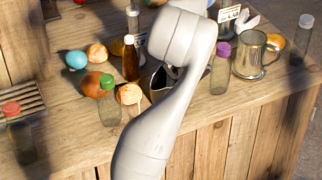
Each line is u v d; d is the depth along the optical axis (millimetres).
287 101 1454
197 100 1364
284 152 1664
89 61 1502
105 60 1504
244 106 1357
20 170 1195
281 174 1767
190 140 1365
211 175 1546
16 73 1381
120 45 1503
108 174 1301
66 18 1679
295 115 1531
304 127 1609
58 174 1196
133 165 757
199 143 1395
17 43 1317
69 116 1328
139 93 1353
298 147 1685
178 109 749
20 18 1271
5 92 1368
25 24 1289
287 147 1649
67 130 1290
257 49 1349
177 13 734
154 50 741
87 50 1506
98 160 1229
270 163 1670
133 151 756
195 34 723
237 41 1562
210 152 1453
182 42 724
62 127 1299
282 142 1610
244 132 1464
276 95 1392
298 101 1484
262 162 1640
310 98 1503
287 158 1703
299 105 1502
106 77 1192
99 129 1291
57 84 1427
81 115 1330
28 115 1328
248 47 1349
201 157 1449
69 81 1435
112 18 1673
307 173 2261
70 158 1220
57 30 1628
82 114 1333
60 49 1551
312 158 2326
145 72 1458
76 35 1604
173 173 1440
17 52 1336
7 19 1256
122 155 766
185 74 745
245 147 1525
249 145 1528
